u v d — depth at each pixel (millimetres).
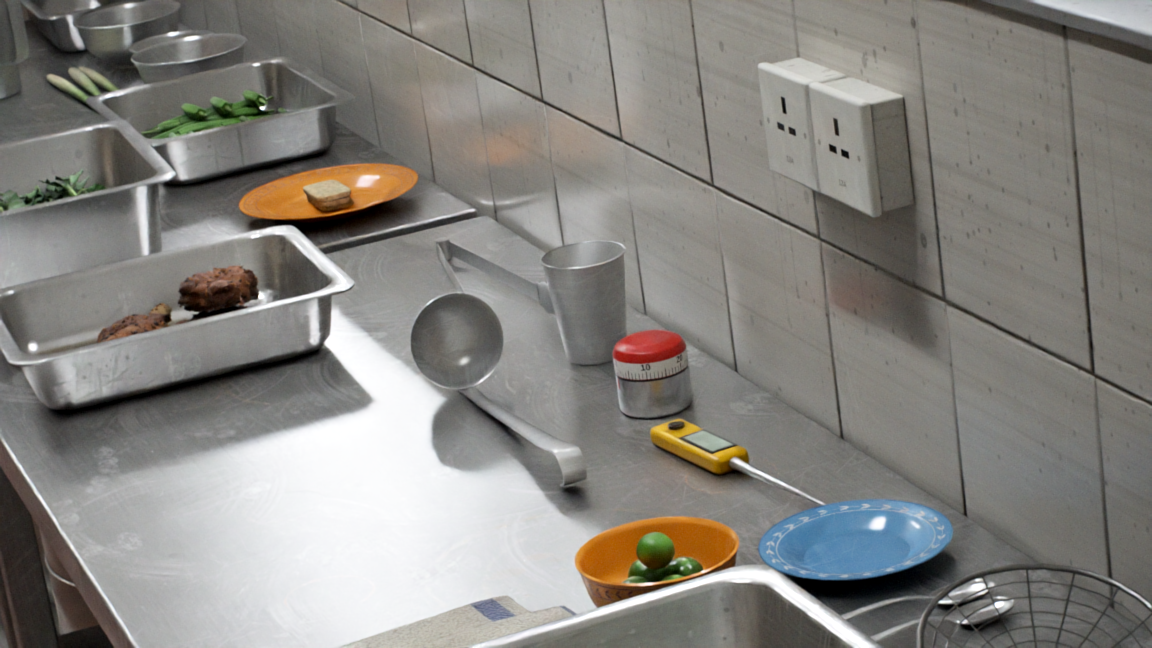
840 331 2219
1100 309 1820
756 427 2299
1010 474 1999
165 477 2376
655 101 2475
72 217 2926
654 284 2589
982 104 1905
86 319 2769
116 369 2560
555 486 2236
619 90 2553
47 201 3101
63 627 3348
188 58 3757
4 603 2956
